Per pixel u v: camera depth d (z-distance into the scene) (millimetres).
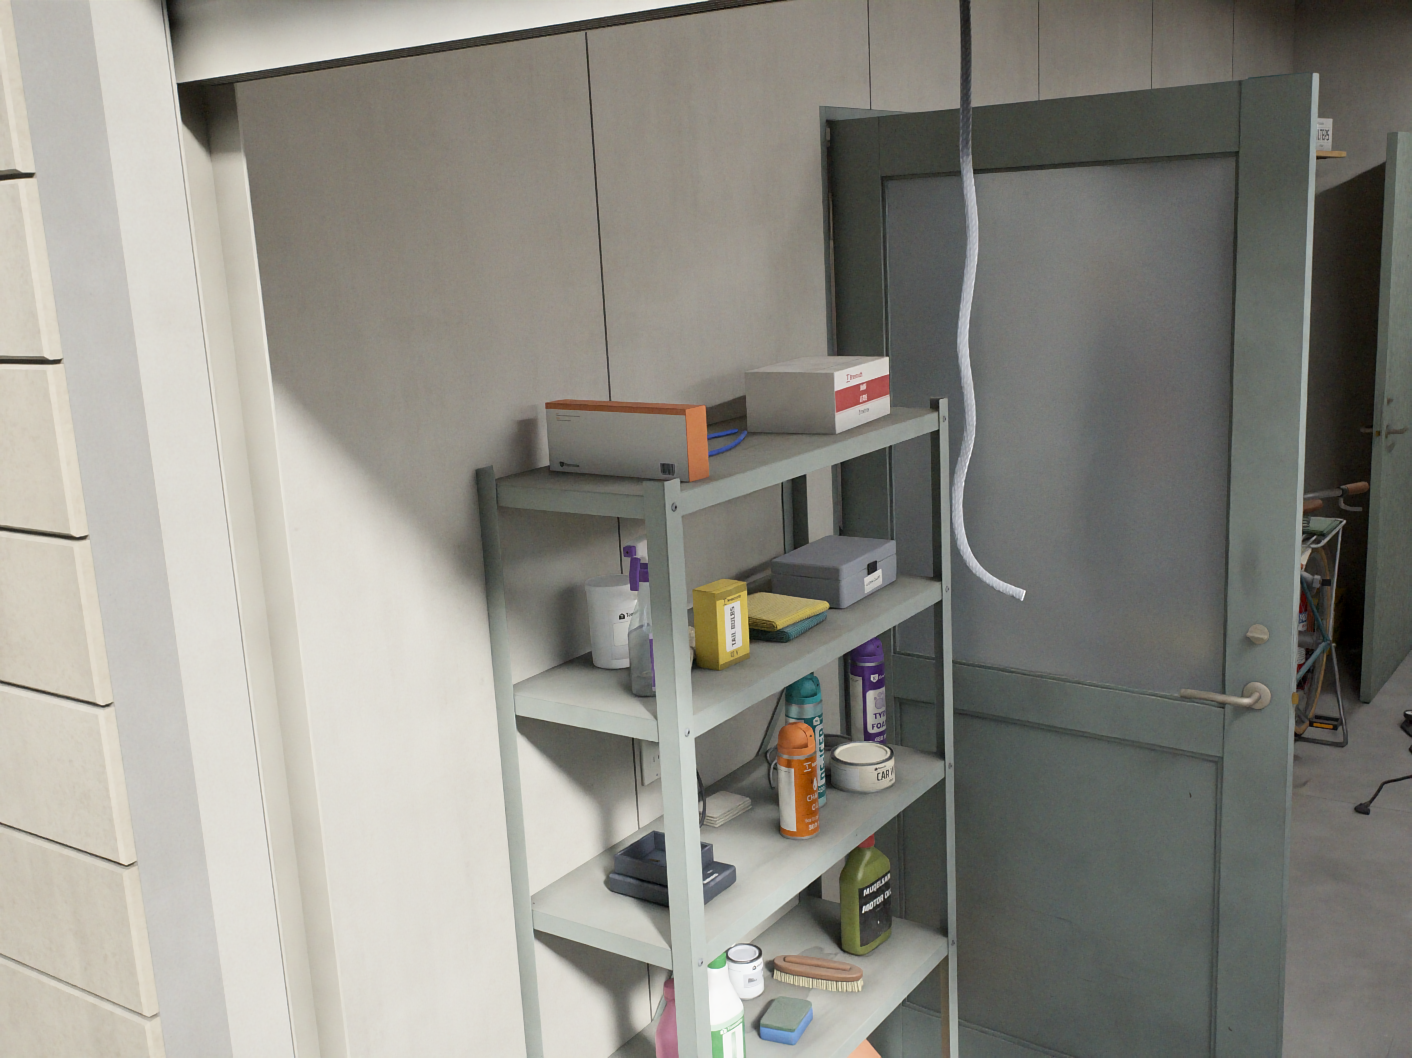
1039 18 3596
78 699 1305
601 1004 2390
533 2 1058
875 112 2931
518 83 2051
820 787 2472
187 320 1308
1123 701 2638
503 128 2032
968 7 977
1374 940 3611
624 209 2275
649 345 2357
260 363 1390
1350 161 5734
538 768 2207
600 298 2242
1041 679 2733
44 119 1181
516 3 1066
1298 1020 3280
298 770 1488
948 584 2609
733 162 2518
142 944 1321
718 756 2629
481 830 2110
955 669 2846
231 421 1411
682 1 984
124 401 1262
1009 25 3448
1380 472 5074
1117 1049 2804
